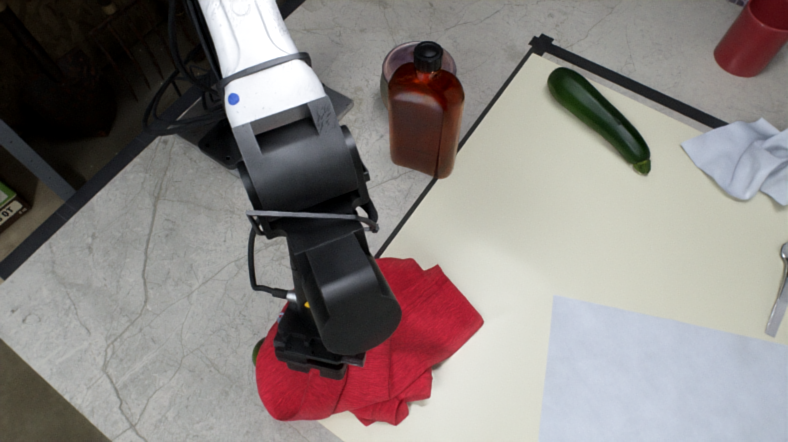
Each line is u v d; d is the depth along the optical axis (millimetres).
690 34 859
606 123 727
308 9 893
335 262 336
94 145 1669
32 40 1358
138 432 579
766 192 706
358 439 573
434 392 596
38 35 1553
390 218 703
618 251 676
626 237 685
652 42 851
